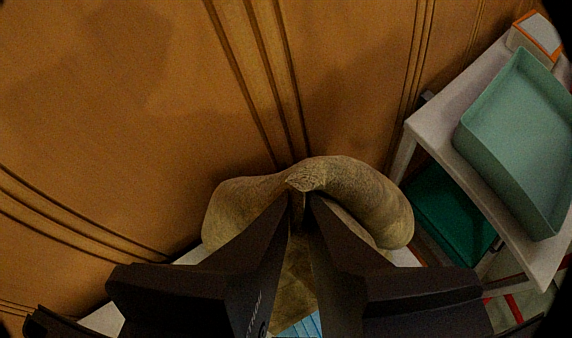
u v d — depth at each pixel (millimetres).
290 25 190
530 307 674
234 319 54
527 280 254
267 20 177
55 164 153
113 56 134
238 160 275
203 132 222
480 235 516
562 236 231
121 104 160
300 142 315
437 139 358
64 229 196
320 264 91
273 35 189
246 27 173
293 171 120
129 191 217
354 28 227
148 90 165
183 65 168
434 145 355
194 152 232
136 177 211
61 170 159
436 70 396
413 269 54
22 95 107
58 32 101
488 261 528
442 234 549
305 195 113
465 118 318
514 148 316
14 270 177
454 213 558
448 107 378
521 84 361
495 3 358
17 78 99
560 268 371
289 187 113
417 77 371
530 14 367
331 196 143
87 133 156
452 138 346
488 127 343
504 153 318
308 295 243
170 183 241
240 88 212
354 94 307
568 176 249
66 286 249
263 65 208
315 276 102
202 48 167
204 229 252
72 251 219
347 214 151
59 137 143
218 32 168
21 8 76
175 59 161
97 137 164
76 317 316
